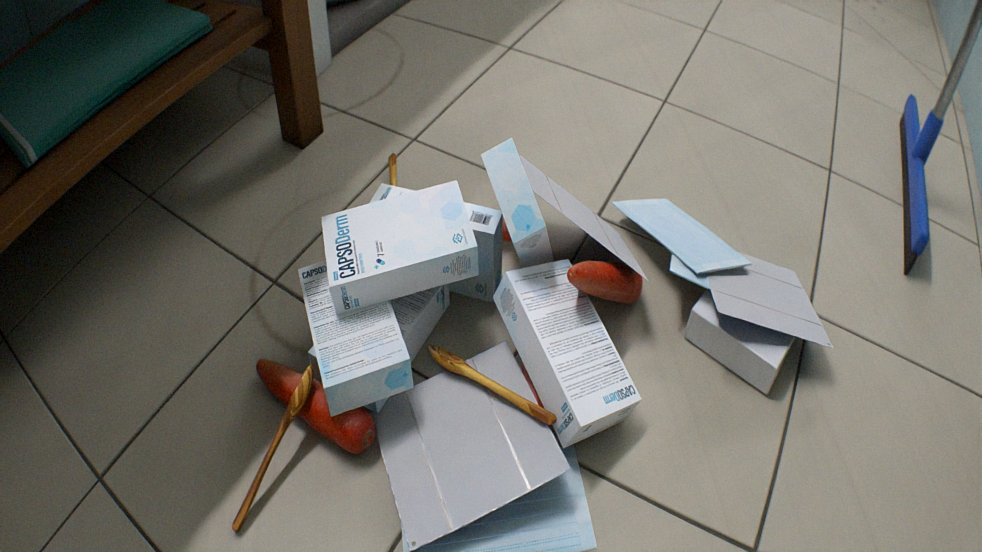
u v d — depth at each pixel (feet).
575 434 1.868
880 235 2.689
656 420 2.072
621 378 2.016
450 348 2.287
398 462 1.940
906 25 4.540
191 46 2.593
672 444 2.007
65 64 2.460
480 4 4.239
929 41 4.374
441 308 2.359
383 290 2.060
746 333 2.148
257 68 3.655
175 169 3.033
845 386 2.120
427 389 2.121
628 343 2.297
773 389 2.133
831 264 2.559
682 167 3.009
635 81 3.554
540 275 2.133
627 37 3.931
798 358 2.223
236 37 2.618
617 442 2.021
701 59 3.771
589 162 3.025
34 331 2.280
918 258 2.579
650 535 1.795
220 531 1.779
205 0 3.108
